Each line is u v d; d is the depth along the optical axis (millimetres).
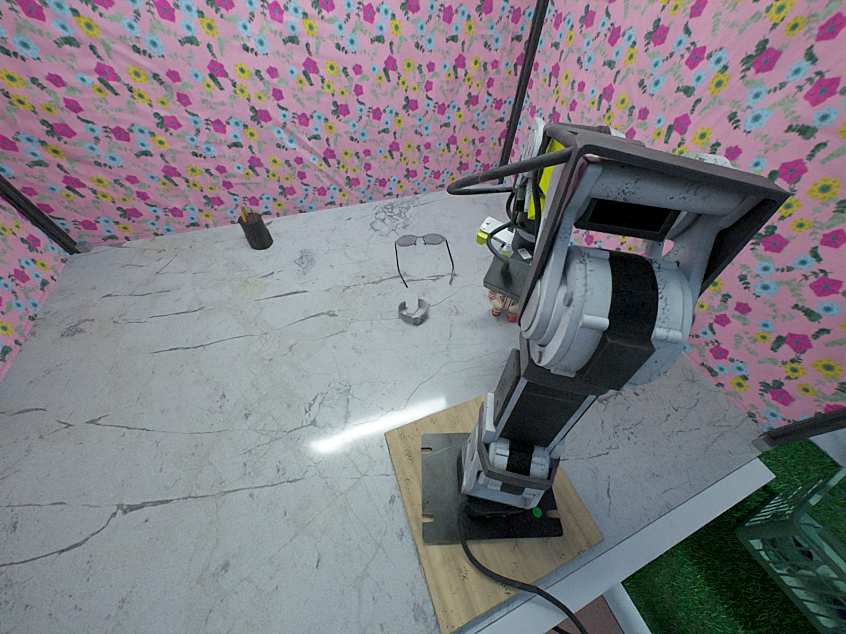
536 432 258
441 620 320
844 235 358
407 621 328
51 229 615
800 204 385
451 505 379
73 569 341
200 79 547
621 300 142
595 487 421
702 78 442
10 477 394
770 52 375
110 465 408
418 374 519
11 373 484
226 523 374
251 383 494
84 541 357
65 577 336
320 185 772
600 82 585
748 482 438
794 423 442
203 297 605
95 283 614
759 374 471
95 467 406
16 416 442
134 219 674
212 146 628
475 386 510
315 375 508
